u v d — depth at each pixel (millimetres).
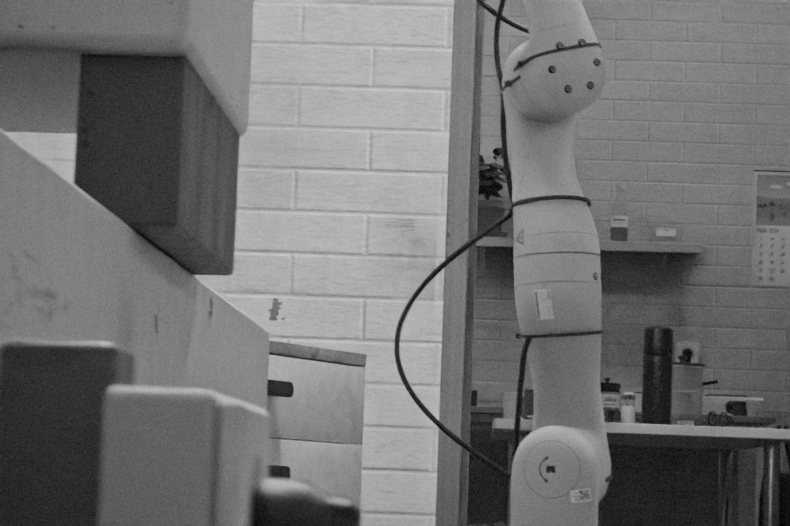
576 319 2361
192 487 708
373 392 3955
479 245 8054
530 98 2389
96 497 734
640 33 8333
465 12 4012
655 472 8165
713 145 8279
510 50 8346
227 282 3986
